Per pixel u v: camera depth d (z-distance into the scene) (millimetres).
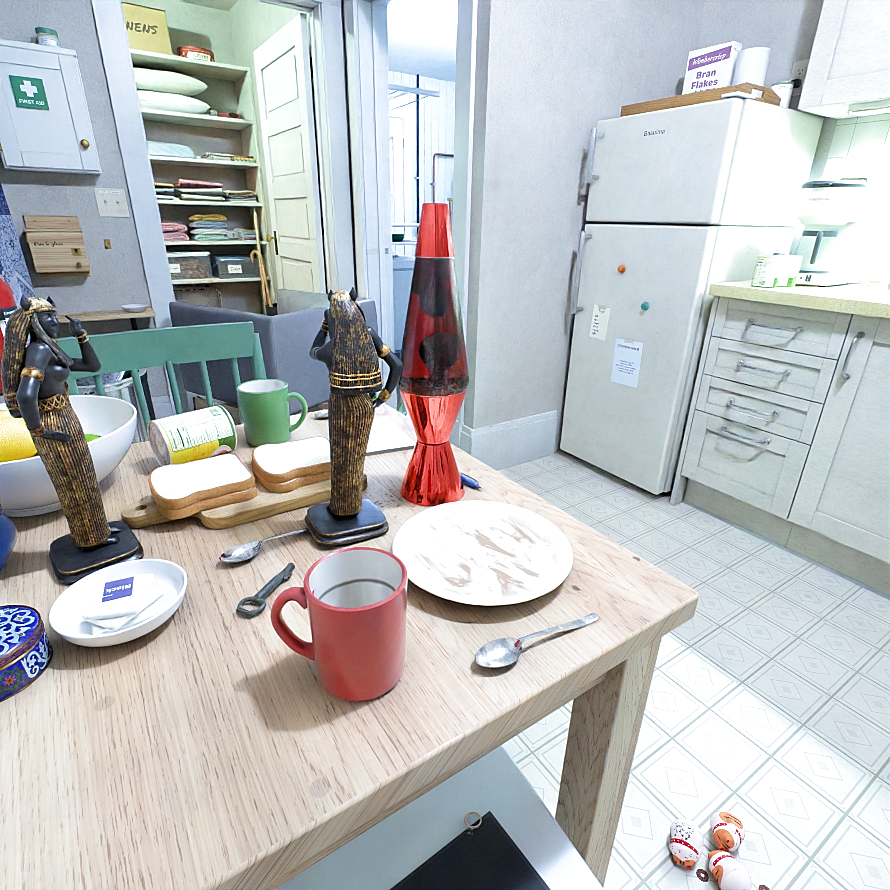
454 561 579
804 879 967
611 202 2122
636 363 2179
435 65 4923
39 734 385
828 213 1741
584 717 625
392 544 618
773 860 995
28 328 476
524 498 727
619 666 557
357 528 615
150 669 442
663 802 1091
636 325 2142
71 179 2231
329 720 401
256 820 333
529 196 2108
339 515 624
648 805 1085
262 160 4002
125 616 469
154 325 2584
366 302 2615
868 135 1897
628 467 2326
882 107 1660
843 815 1074
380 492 735
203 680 433
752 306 1803
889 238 1907
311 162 2861
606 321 2262
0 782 352
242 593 533
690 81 2186
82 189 2261
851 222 1845
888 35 1577
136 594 485
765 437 1857
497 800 639
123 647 464
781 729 1254
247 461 777
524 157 2033
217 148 4195
